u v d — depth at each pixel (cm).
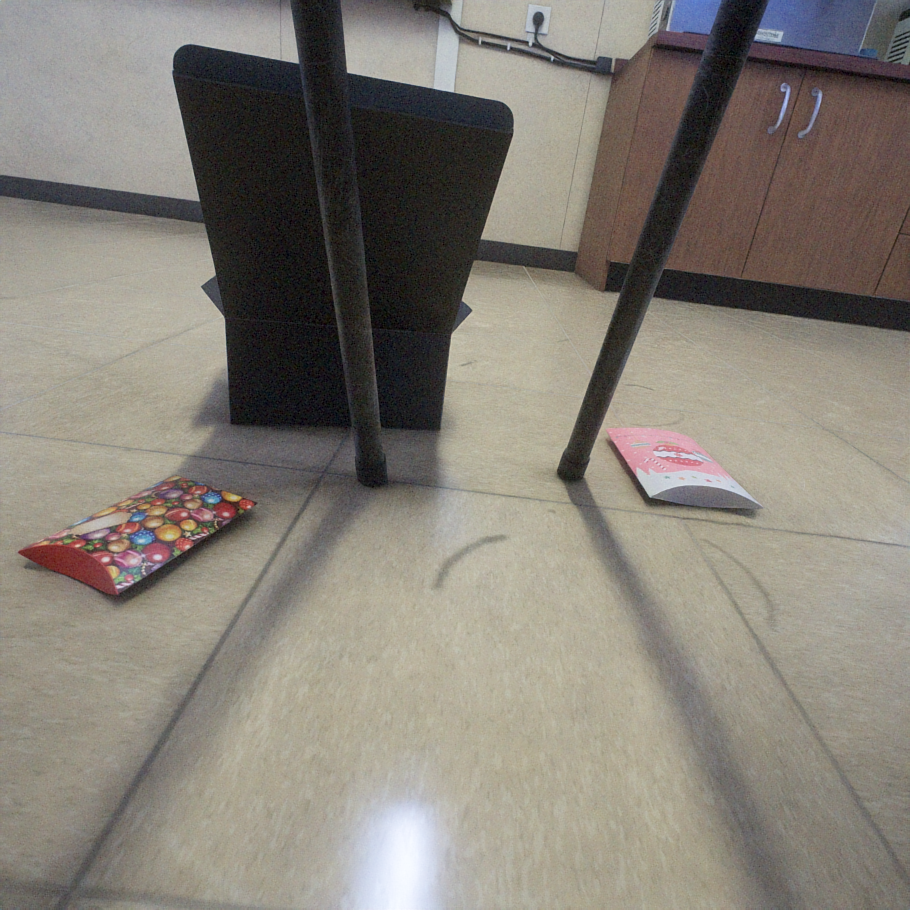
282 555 34.6
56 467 40.8
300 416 52.6
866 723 28.0
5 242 128.4
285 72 31.8
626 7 201.3
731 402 79.8
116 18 208.0
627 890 19.6
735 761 25.0
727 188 170.6
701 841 21.5
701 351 112.1
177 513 34.5
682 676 29.4
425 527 39.5
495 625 31.2
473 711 25.7
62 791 20.3
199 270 126.2
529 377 78.7
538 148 220.4
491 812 21.5
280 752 22.7
